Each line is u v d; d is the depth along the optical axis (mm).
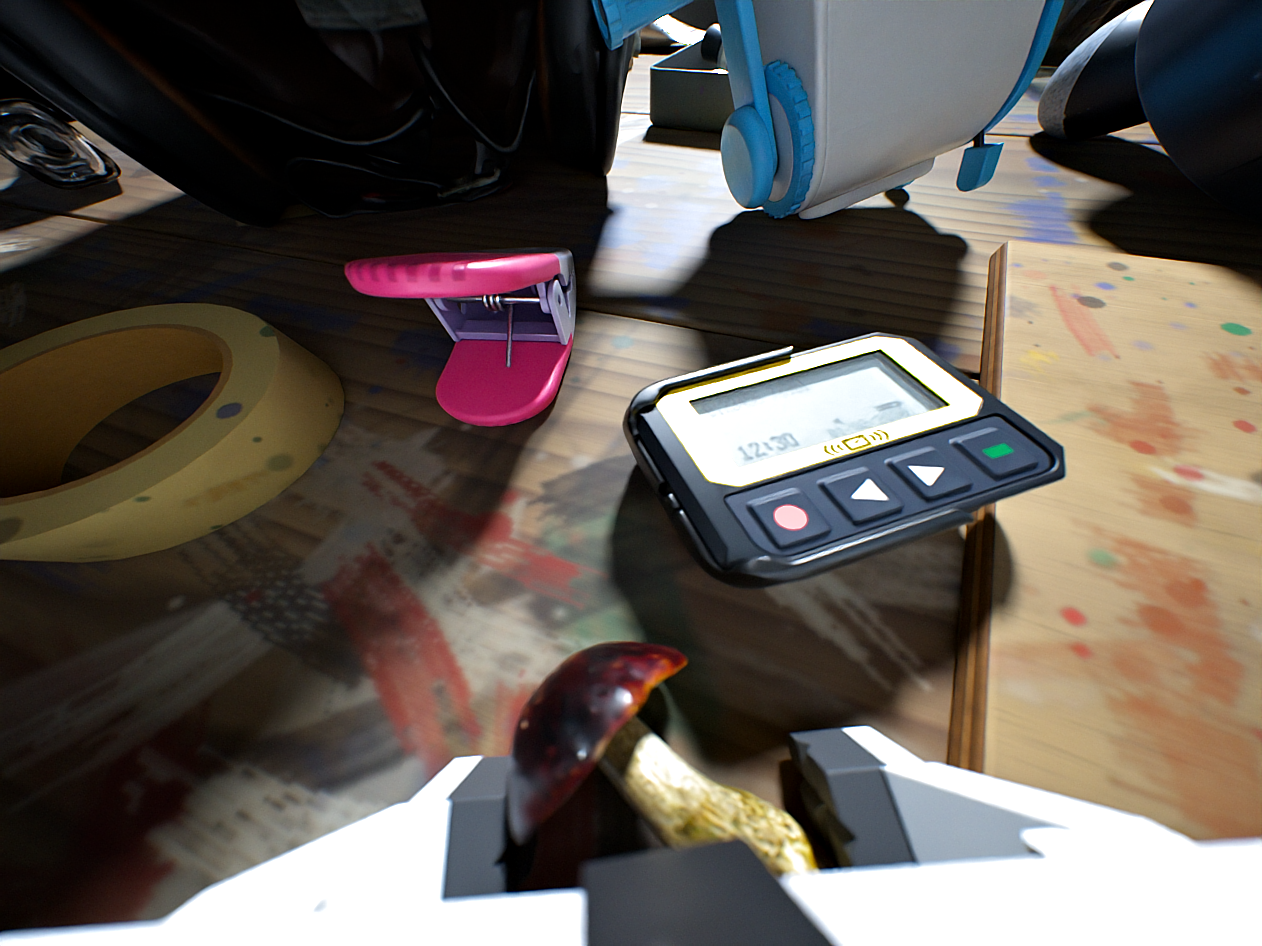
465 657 80
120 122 118
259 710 76
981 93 119
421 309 146
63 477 110
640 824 64
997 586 75
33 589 92
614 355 127
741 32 116
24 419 107
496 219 181
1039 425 94
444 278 69
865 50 107
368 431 114
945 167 188
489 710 74
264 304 152
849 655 76
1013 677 66
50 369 108
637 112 251
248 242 180
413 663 79
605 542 92
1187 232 149
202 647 83
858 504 63
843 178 137
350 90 204
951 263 145
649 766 52
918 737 69
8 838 67
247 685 79
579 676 54
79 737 75
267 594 89
